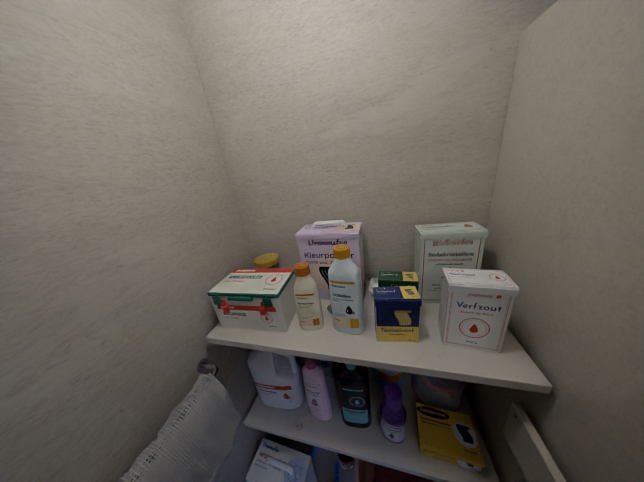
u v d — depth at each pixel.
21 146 0.274
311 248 0.548
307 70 0.490
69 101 0.319
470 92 0.428
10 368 0.261
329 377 0.760
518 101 0.387
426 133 0.475
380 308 0.405
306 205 0.626
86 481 0.324
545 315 0.341
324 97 0.503
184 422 0.401
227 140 0.614
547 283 0.335
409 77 0.445
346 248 0.402
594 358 0.264
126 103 0.394
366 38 0.439
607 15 0.237
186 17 0.516
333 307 0.458
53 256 0.299
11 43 0.269
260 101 0.546
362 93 0.479
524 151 0.376
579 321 0.283
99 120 0.354
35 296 0.282
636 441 0.223
